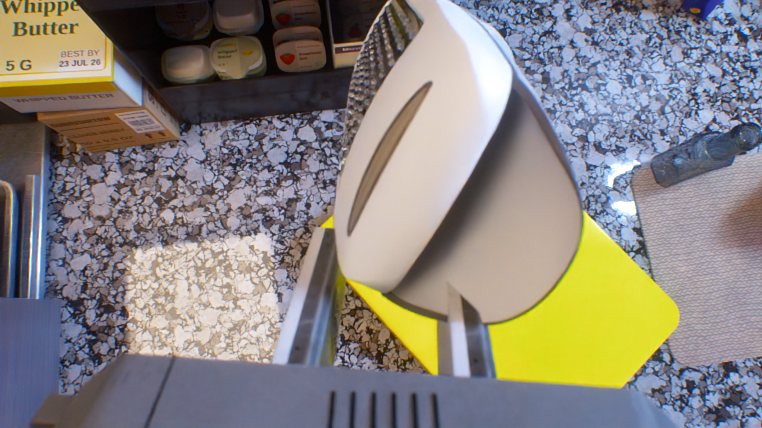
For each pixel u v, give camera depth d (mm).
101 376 91
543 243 111
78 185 589
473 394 85
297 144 611
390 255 117
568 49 652
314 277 128
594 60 651
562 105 637
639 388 576
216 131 609
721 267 603
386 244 116
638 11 667
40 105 480
